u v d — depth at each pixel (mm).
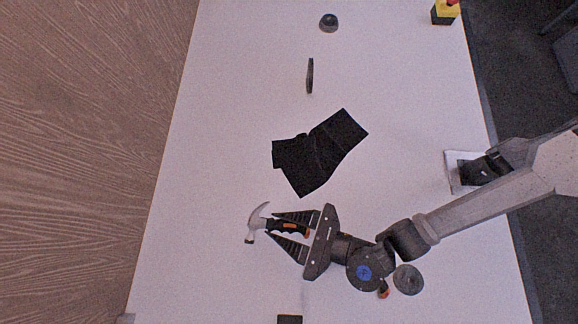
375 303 575
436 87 776
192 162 678
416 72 793
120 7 502
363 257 372
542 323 572
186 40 790
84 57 424
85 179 437
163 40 660
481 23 1921
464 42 838
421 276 574
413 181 674
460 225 362
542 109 1677
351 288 584
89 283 458
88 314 460
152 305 564
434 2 896
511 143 513
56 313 398
